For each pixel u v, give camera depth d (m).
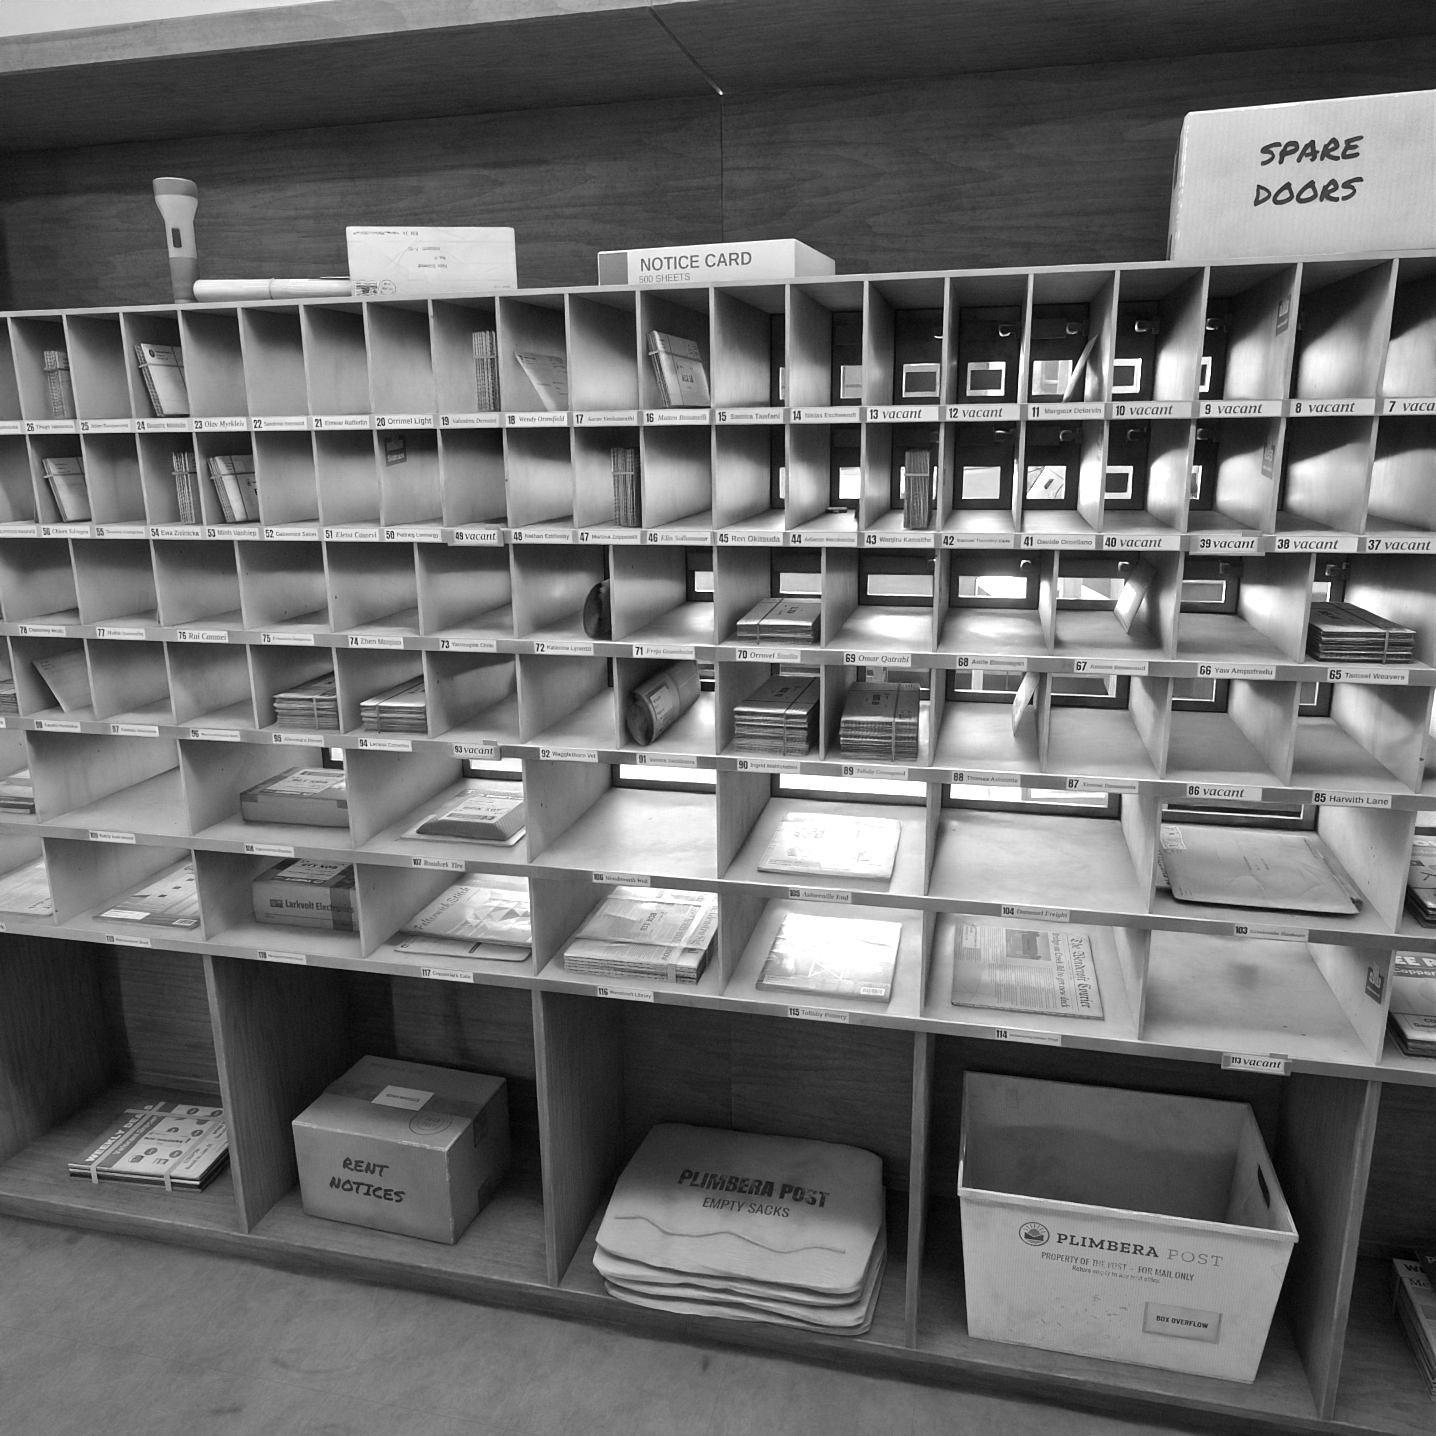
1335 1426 1.660
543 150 1.864
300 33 1.523
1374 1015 1.532
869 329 1.466
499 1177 2.198
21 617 1.899
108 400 1.799
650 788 2.098
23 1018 2.320
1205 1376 1.741
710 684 2.025
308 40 1.523
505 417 1.581
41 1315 2.000
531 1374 1.862
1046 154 1.694
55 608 1.967
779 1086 2.181
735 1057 2.189
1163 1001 1.693
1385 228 1.309
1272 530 1.392
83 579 1.831
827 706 1.612
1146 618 1.696
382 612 1.868
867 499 1.535
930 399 1.821
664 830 1.885
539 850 1.782
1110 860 1.731
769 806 1.996
